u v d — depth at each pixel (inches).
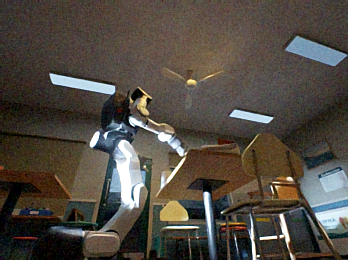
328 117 176.48
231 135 215.40
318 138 183.03
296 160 40.27
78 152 150.51
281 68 136.92
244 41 118.27
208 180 56.87
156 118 184.00
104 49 120.01
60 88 146.86
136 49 120.82
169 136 52.91
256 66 134.64
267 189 188.04
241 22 108.19
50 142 148.10
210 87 151.23
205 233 145.58
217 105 169.95
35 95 152.35
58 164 140.62
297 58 129.96
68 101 159.64
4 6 96.63
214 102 166.69
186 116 182.74
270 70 137.99
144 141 175.97
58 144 149.16
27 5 97.03
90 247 34.48
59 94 152.32
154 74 138.47
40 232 115.52
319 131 183.07
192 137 196.50
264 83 149.04
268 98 164.12
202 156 42.87
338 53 123.88
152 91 152.81
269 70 137.97
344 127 161.81
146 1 97.59
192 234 142.26
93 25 107.03
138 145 171.62
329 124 174.65
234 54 126.07
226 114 181.89
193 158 43.64
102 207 134.04
